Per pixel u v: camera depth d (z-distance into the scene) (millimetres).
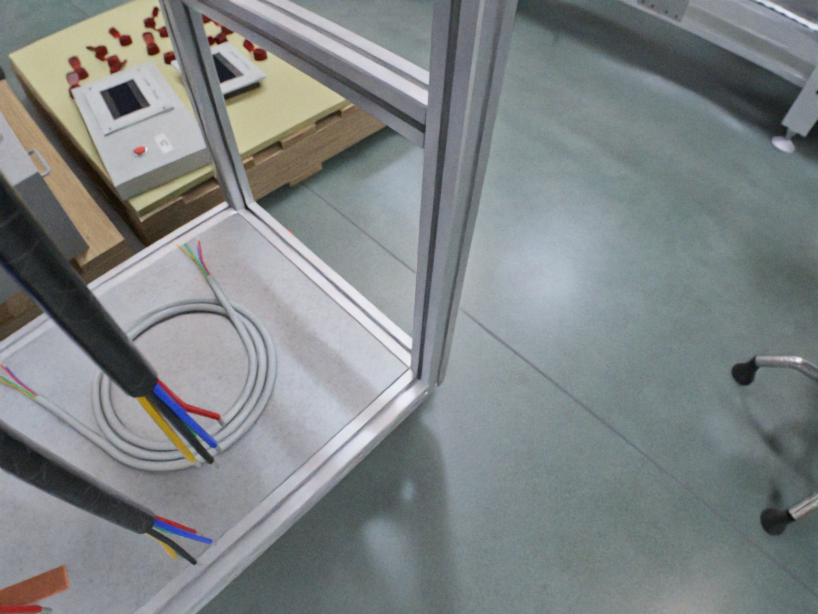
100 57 1196
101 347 172
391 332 745
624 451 827
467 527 748
